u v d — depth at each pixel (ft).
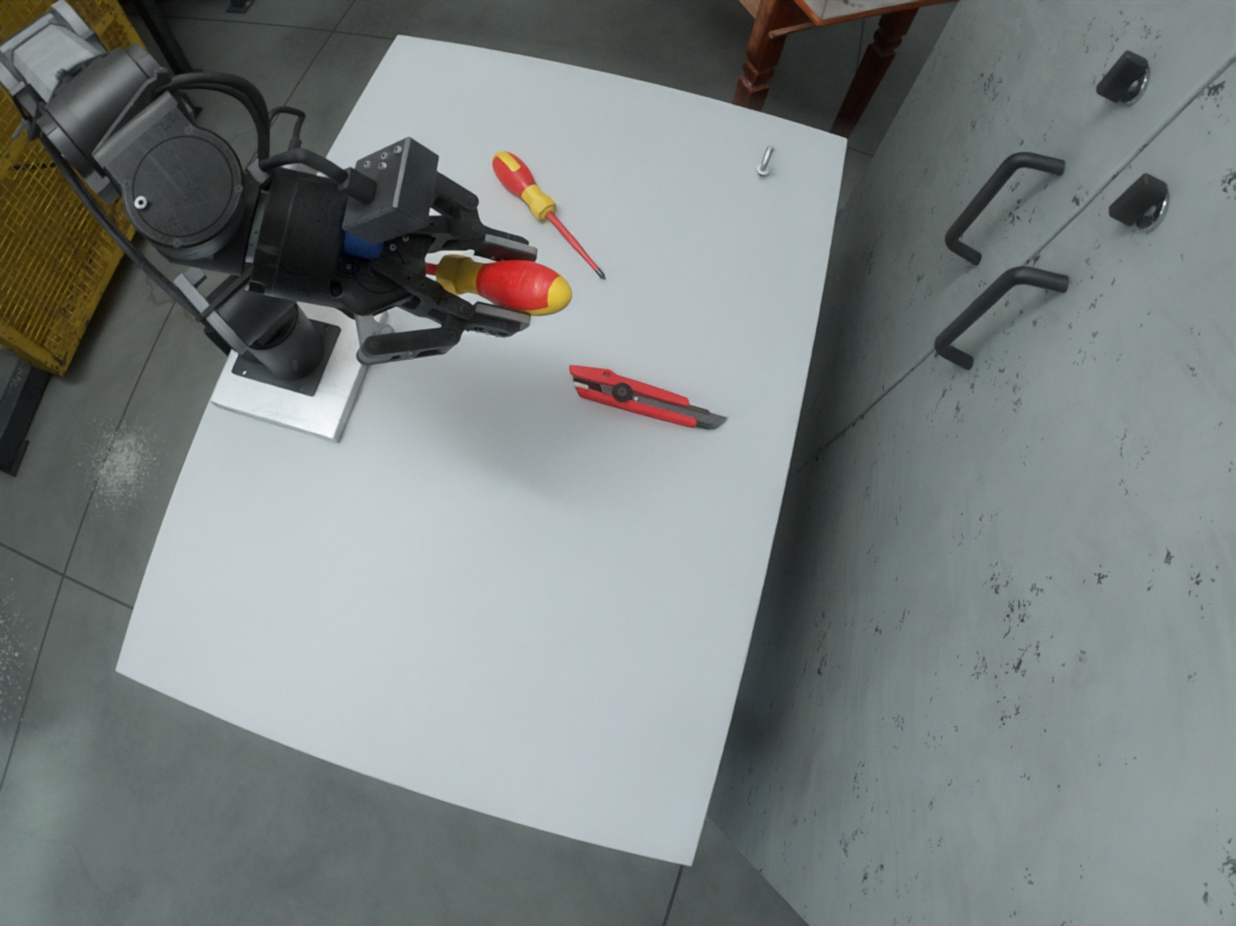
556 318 2.531
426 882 4.443
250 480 2.315
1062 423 1.508
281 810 4.499
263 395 2.340
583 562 2.311
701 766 2.160
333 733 2.118
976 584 1.722
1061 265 1.655
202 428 2.352
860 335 3.526
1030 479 1.595
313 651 2.182
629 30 6.478
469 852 4.521
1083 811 1.042
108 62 1.017
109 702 4.585
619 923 4.443
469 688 2.185
